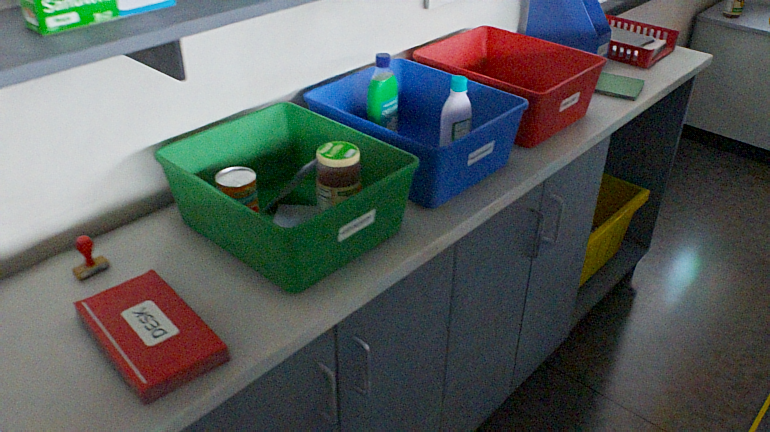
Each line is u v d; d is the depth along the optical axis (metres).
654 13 3.083
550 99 1.606
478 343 1.712
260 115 1.458
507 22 2.176
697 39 3.523
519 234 1.646
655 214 2.617
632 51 2.147
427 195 1.408
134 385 0.979
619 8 2.708
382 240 1.324
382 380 1.406
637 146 2.555
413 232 1.361
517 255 1.686
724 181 3.403
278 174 1.537
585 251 2.066
